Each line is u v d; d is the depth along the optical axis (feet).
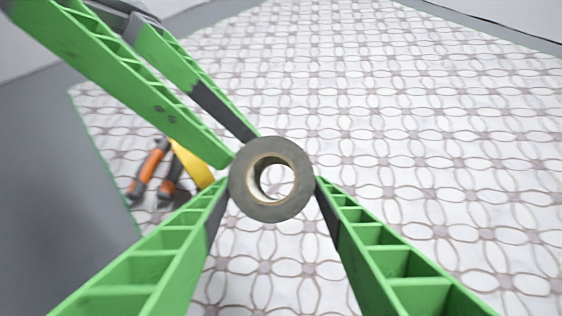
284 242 1.039
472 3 1.922
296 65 1.745
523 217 1.032
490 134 1.288
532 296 0.871
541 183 1.113
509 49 1.686
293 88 1.604
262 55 1.845
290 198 0.446
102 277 0.215
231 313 0.904
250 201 0.450
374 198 1.126
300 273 0.966
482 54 1.675
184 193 1.208
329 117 1.435
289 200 0.445
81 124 1.547
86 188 1.267
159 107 0.395
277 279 0.959
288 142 0.455
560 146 1.218
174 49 0.619
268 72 1.718
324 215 0.417
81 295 0.195
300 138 1.359
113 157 1.371
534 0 1.668
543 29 1.714
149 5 2.176
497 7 1.842
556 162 1.169
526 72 1.542
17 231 1.155
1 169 1.379
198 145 0.416
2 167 1.387
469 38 1.791
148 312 0.178
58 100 1.703
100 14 0.514
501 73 1.553
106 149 1.409
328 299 0.909
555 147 1.216
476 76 1.552
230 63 1.813
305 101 1.526
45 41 0.377
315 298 0.913
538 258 0.940
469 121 1.347
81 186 1.277
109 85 0.392
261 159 0.473
